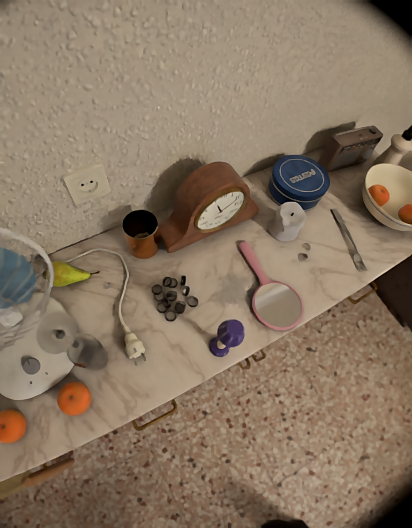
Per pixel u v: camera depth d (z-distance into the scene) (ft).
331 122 2.611
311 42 1.707
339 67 2.017
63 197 1.870
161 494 3.612
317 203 2.470
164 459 3.823
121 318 1.956
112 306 2.055
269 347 4.573
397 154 2.454
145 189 2.193
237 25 1.413
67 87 1.304
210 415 4.103
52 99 1.316
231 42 1.489
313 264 2.237
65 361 1.789
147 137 1.796
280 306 2.035
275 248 2.300
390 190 2.561
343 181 2.665
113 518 3.450
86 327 1.982
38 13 0.979
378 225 2.431
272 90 1.938
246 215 2.309
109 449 3.866
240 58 1.604
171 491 3.633
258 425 4.040
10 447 1.613
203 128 1.955
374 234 2.384
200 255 2.261
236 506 3.544
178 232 2.135
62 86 1.288
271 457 3.836
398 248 2.323
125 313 2.033
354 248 2.268
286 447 3.895
